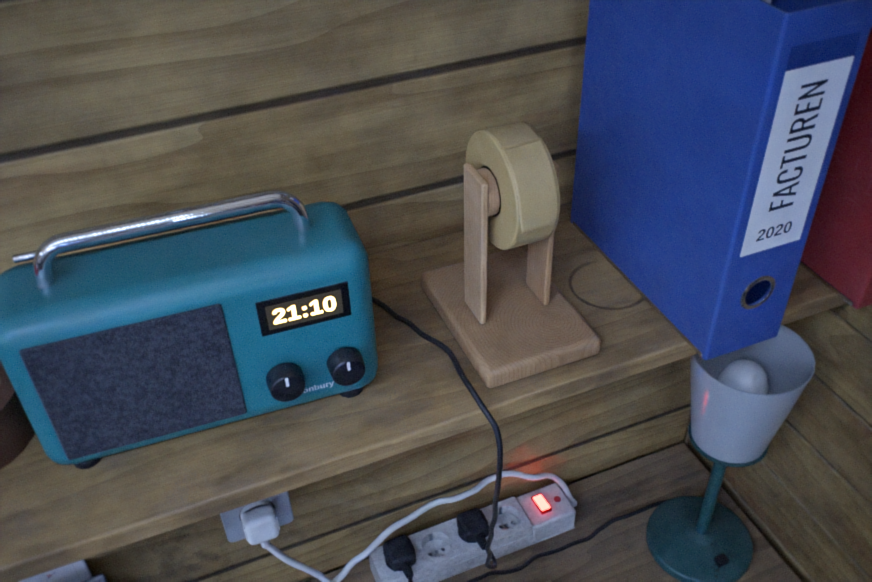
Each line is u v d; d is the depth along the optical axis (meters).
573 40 0.801
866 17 0.562
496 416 0.697
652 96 0.692
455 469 1.120
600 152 0.793
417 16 0.726
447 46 0.754
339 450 0.657
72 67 0.642
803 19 0.541
